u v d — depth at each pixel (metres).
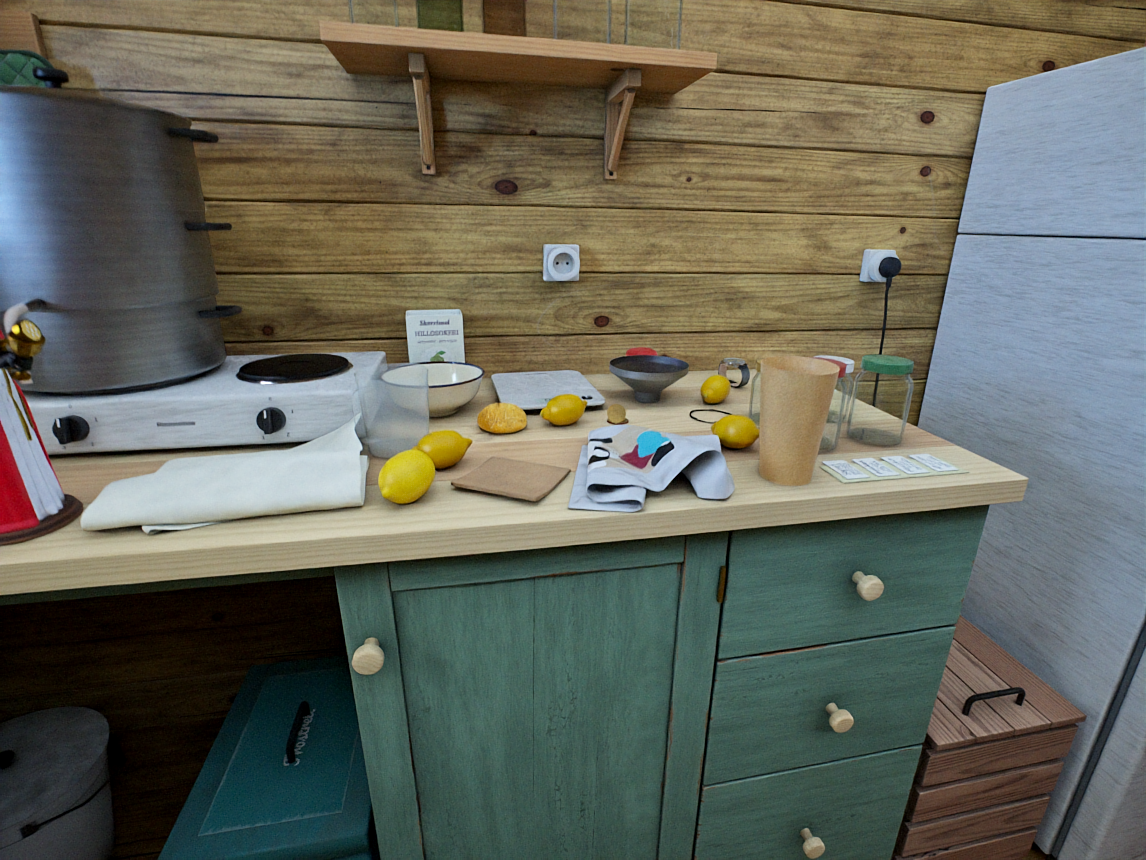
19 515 0.550
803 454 0.691
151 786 1.275
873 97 1.148
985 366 1.215
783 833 0.935
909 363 0.812
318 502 0.615
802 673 0.822
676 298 1.201
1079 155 1.003
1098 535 1.005
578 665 0.741
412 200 1.041
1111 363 0.970
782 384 0.667
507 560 0.663
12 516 0.548
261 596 1.228
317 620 1.273
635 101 1.062
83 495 0.649
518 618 0.699
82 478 0.691
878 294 1.294
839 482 0.722
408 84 0.981
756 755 0.859
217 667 1.261
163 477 0.617
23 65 0.831
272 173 0.982
